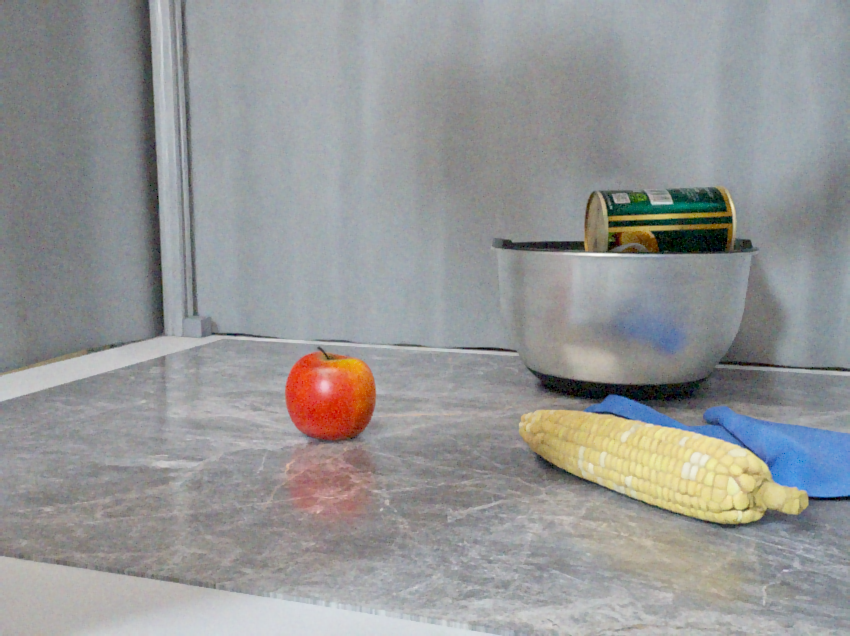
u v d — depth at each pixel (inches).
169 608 14.24
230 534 17.18
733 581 15.16
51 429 25.32
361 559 15.98
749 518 17.09
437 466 21.77
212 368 35.05
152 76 43.95
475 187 40.38
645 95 37.48
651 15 36.91
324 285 43.24
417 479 20.72
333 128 42.08
